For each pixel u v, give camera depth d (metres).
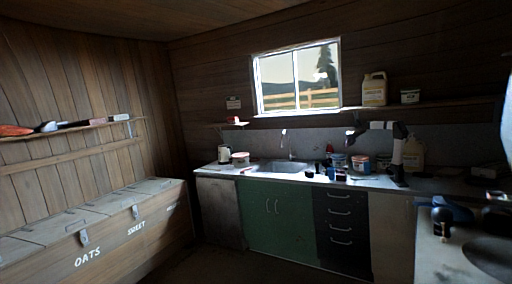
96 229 2.284
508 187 1.875
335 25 2.497
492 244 1.439
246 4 2.406
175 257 3.075
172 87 3.710
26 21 2.458
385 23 2.302
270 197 2.631
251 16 2.816
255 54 3.057
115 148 3.032
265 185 2.627
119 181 3.105
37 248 1.985
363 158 2.362
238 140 3.388
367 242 2.235
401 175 2.049
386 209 2.092
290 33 2.725
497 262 1.325
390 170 2.247
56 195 2.610
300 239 2.569
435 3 2.131
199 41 3.331
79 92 2.749
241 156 2.880
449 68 2.169
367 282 2.393
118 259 2.452
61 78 2.627
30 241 2.110
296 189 2.456
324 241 2.440
